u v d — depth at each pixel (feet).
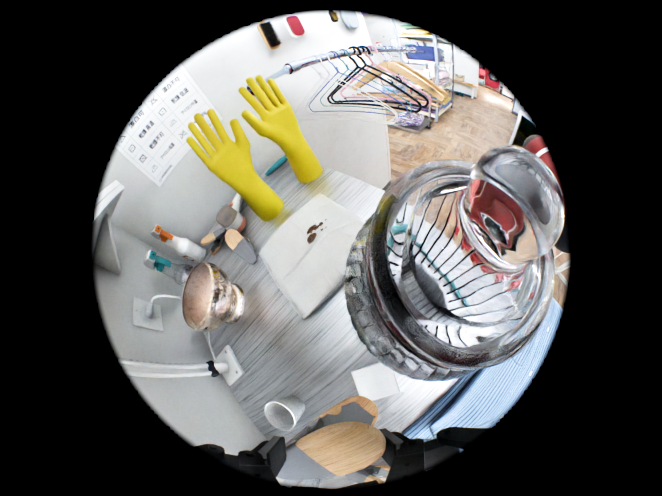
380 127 2.768
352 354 0.735
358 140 2.627
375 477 0.236
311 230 1.046
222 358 0.883
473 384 0.381
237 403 0.740
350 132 2.382
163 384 0.392
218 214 1.707
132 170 0.612
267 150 1.694
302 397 0.685
